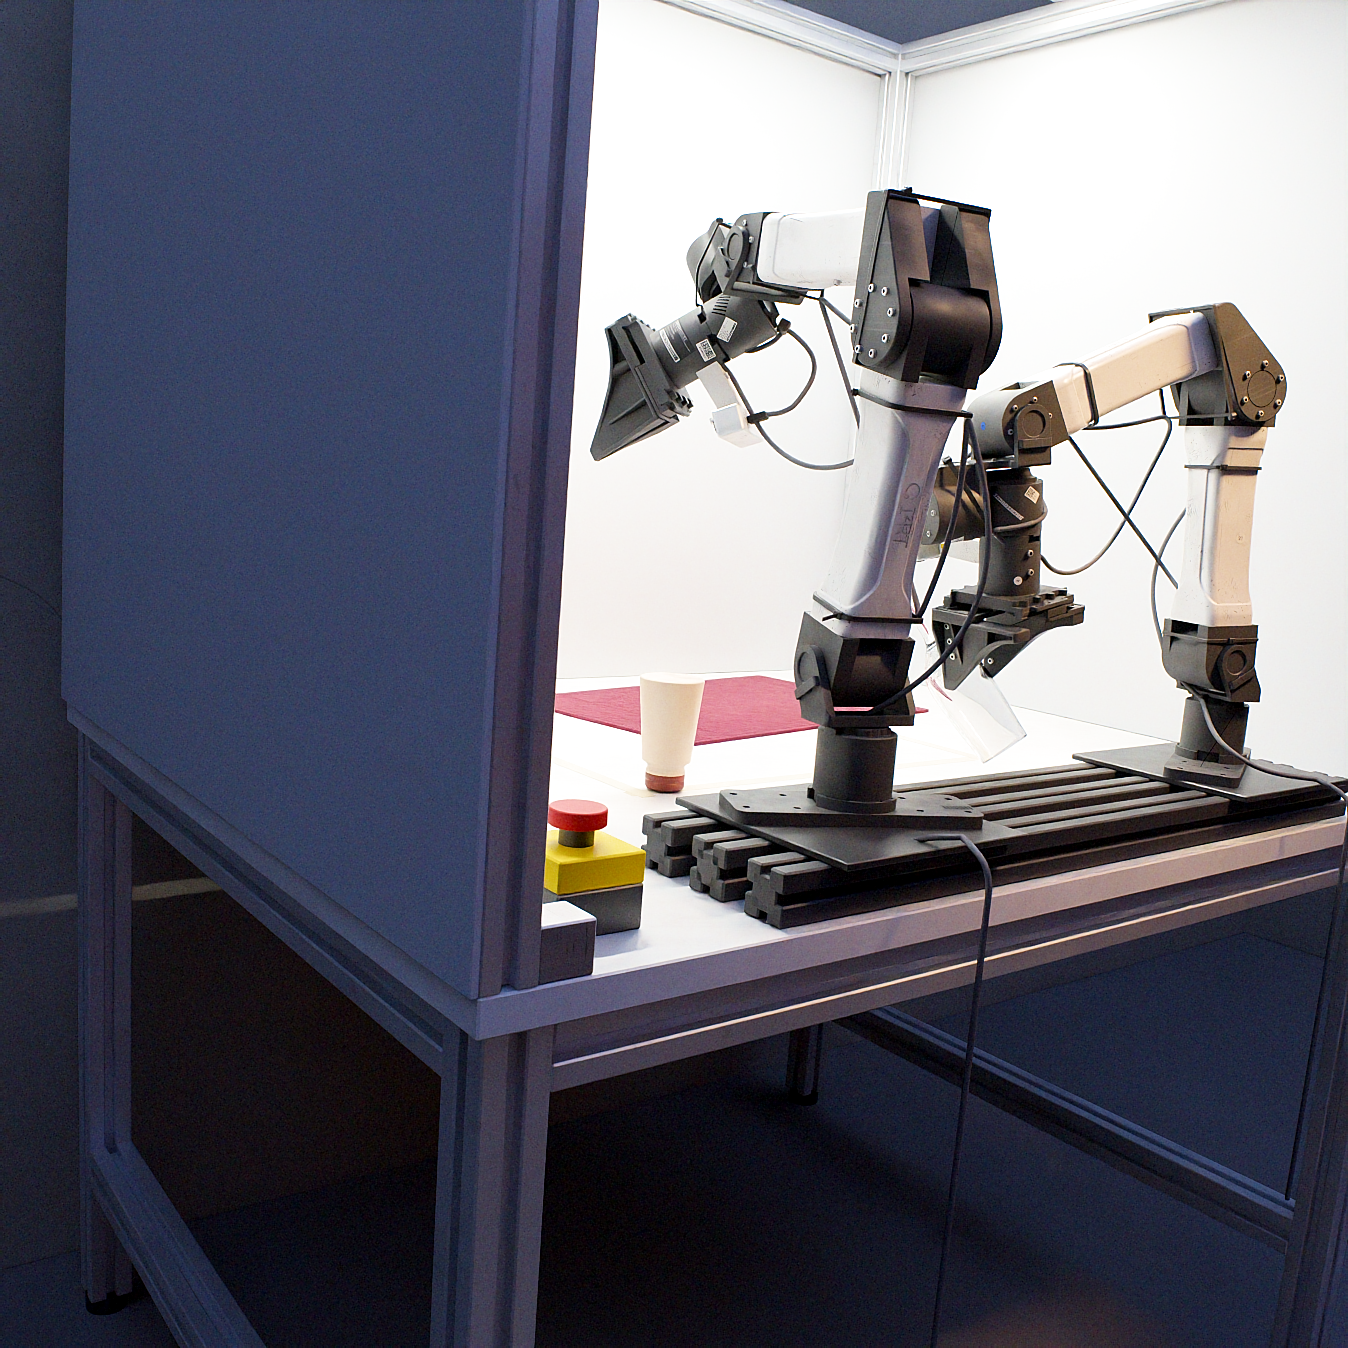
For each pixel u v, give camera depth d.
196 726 1.116
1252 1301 1.795
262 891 1.076
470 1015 0.759
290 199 0.920
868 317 0.944
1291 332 1.617
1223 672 1.296
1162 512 1.769
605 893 0.864
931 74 2.060
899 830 1.011
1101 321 1.833
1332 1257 1.562
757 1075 2.402
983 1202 2.015
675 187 1.895
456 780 0.750
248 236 0.987
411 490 0.784
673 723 1.249
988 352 0.950
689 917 0.918
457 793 0.750
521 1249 0.811
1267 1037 2.738
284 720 0.956
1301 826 1.326
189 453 1.110
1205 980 3.054
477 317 0.715
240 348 1.006
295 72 0.908
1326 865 1.399
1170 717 1.769
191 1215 1.805
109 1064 1.558
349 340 0.847
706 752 1.476
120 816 1.509
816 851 0.937
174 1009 1.745
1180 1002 2.905
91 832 1.492
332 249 0.865
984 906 0.928
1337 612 1.585
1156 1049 2.640
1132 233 1.789
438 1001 0.790
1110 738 1.758
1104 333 1.830
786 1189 2.015
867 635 1.007
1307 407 1.605
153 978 1.721
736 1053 2.384
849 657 1.005
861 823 1.012
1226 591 1.298
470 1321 0.797
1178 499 1.749
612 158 1.825
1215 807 1.223
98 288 1.330
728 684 1.951
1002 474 1.218
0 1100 1.627
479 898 0.740
